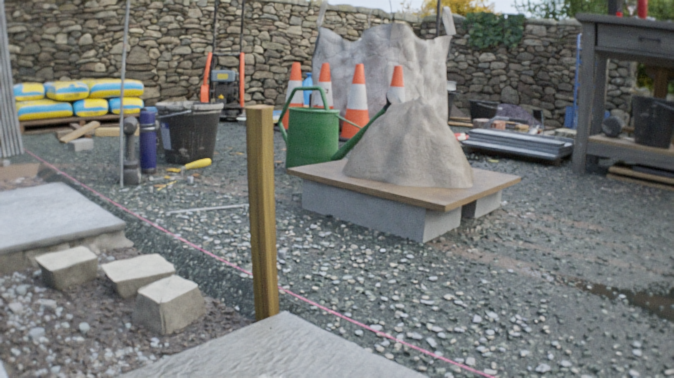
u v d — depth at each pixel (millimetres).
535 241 1270
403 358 702
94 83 3285
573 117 4729
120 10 4446
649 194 1950
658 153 2127
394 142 1410
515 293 933
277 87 5513
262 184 774
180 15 4791
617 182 2222
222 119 3943
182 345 748
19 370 596
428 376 654
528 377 642
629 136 4913
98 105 3302
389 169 1379
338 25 5859
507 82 5822
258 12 5208
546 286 972
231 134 3184
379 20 6248
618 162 2521
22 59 4287
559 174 2318
